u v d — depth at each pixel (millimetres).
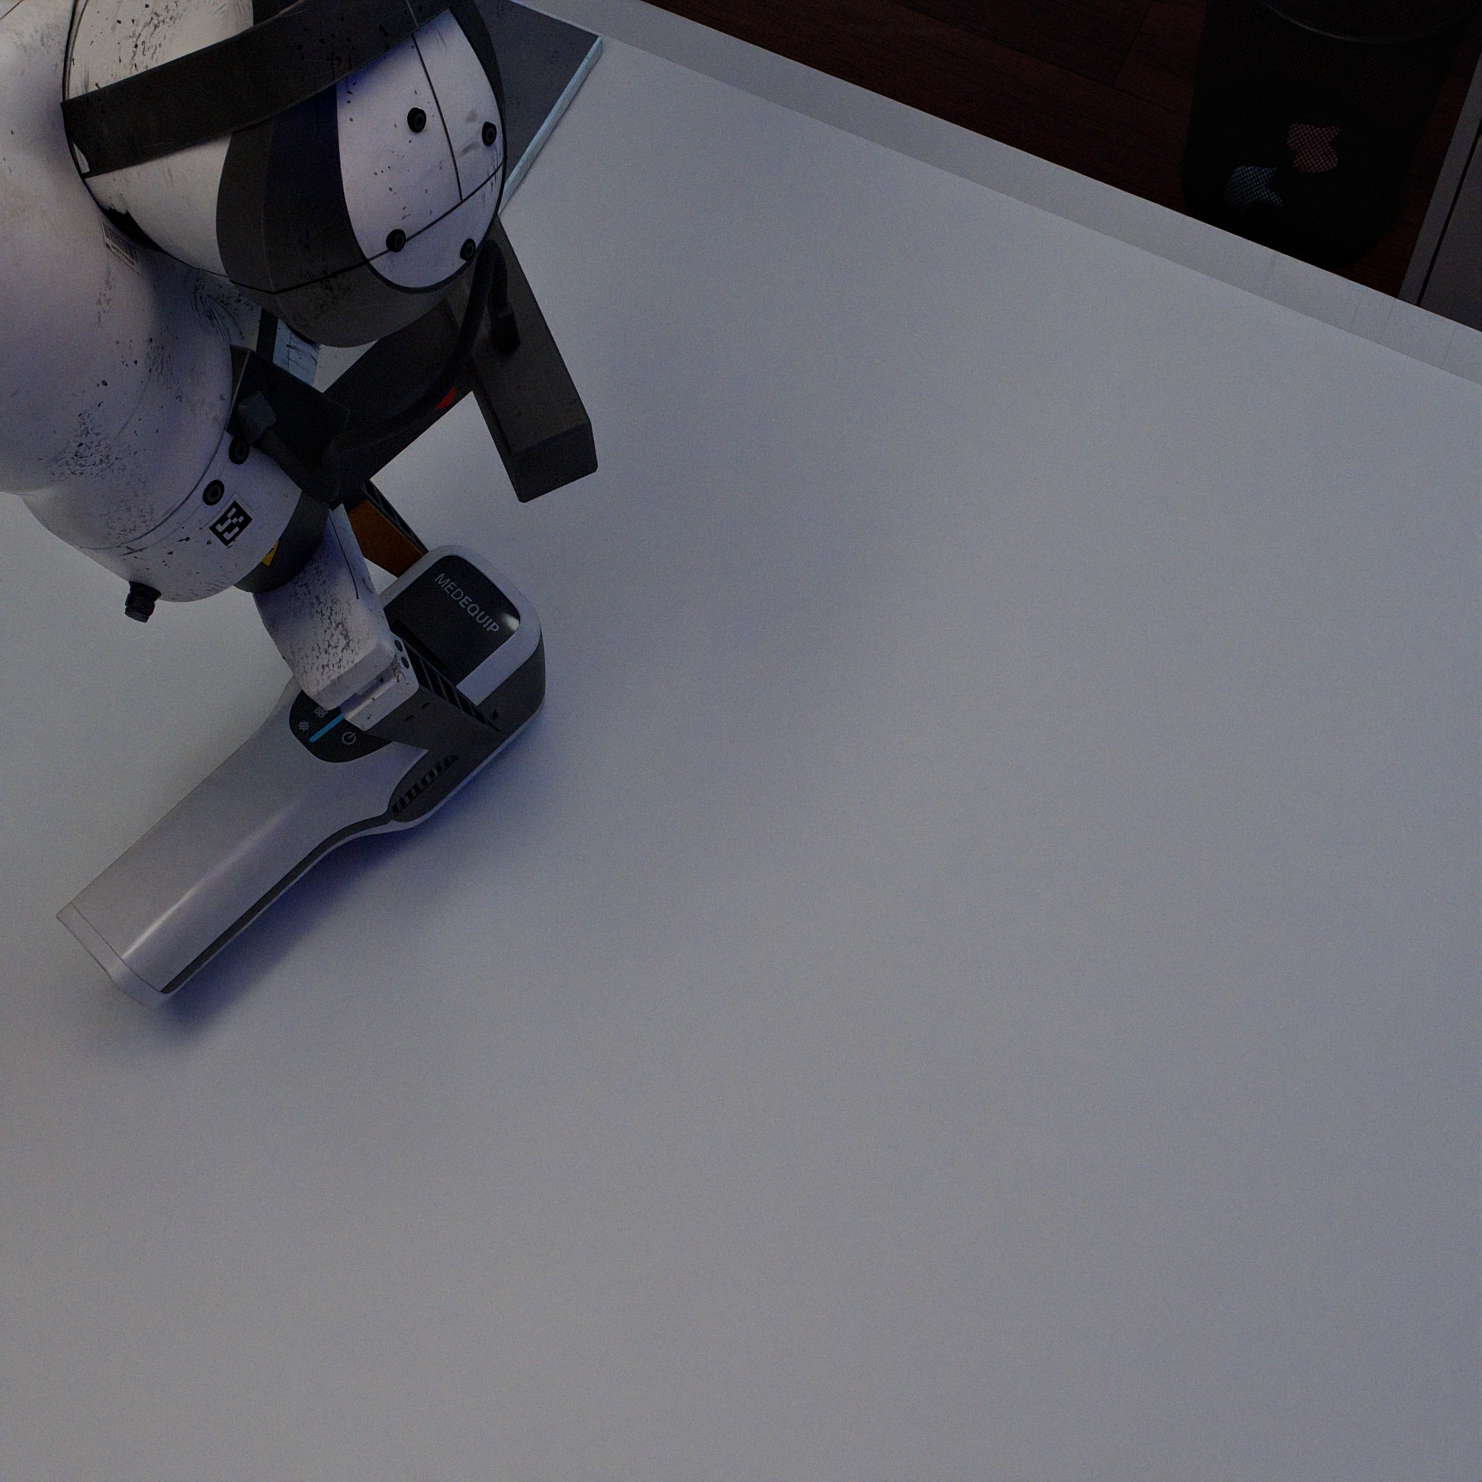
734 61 1191
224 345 761
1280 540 1049
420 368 813
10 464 711
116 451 729
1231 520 1054
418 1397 853
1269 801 984
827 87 1183
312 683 839
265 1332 863
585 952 942
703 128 1163
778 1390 858
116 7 685
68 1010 924
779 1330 868
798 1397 856
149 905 881
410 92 658
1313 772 991
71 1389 852
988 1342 868
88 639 1009
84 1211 884
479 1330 866
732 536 1043
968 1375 862
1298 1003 938
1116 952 948
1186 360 1099
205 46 662
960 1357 865
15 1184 889
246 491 773
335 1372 857
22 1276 872
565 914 950
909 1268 881
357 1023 924
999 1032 929
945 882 961
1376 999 940
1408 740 1000
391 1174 894
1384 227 2301
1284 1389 862
